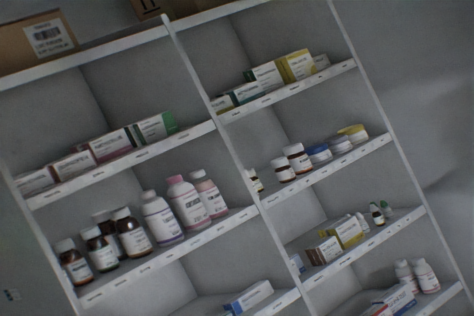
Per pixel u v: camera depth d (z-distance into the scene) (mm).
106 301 2692
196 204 2533
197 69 3073
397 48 2960
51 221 2633
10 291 2320
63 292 2202
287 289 2661
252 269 2720
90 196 2728
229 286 2801
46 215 2627
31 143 2642
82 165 2352
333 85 3073
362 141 3009
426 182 3096
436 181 3073
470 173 2992
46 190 2248
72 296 2204
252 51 3201
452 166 3018
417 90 2979
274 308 2574
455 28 2825
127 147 2488
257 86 2750
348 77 3029
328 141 2941
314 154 2875
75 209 2688
